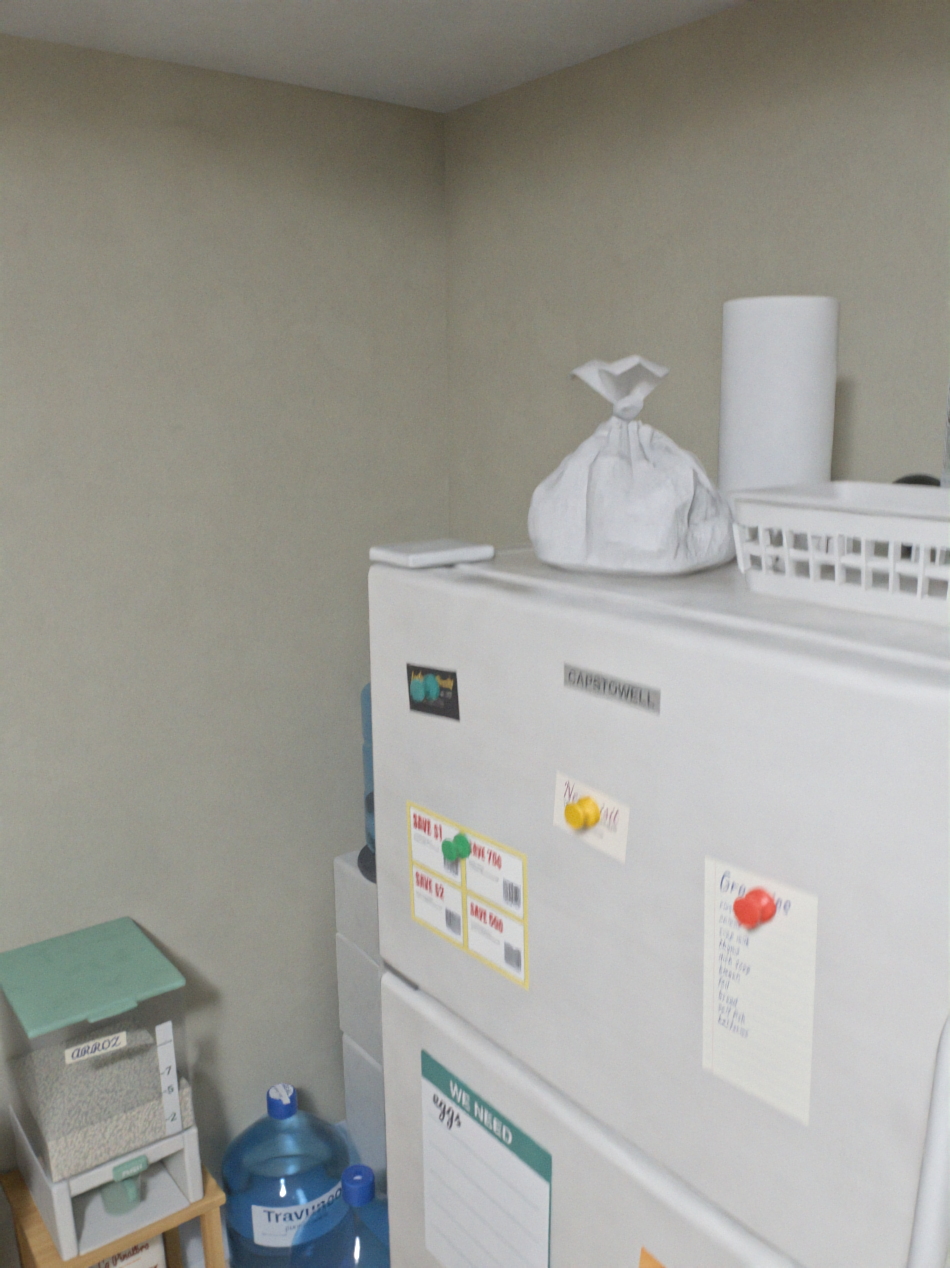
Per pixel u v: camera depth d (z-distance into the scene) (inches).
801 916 28.01
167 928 79.79
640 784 32.36
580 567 40.01
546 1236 39.62
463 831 40.62
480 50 67.78
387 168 80.50
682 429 67.83
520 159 76.48
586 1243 37.87
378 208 80.63
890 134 53.46
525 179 76.36
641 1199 34.99
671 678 30.71
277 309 76.89
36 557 69.18
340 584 84.33
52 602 70.34
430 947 43.84
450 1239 45.74
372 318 81.99
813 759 27.04
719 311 64.09
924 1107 25.62
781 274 60.13
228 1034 84.80
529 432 80.00
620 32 64.39
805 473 44.04
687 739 30.52
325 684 85.04
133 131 68.22
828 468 44.93
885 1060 26.40
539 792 36.47
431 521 88.87
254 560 79.24
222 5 59.12
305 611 82.74
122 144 67.93
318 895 88.10
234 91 71.96
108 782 74.94
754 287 61.77
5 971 68.01
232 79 71.71
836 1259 28.47
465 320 84.37
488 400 83.44
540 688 35.64
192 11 59.91
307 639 83.29
